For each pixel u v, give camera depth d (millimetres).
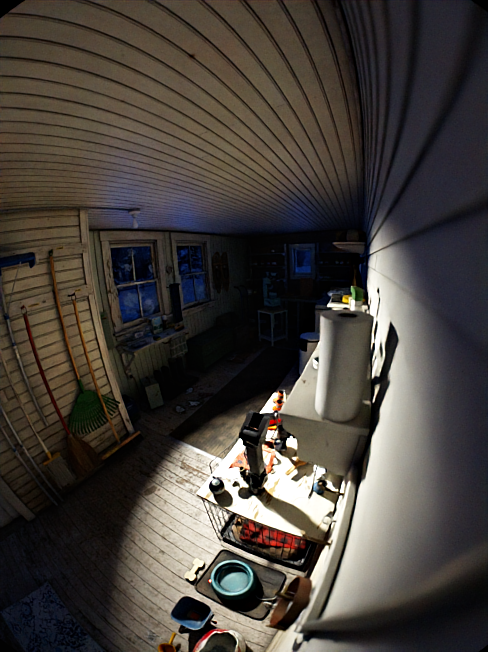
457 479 64
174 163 992
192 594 665
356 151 913
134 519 1136
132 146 722
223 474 971
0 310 867
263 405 2526
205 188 1471
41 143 437
